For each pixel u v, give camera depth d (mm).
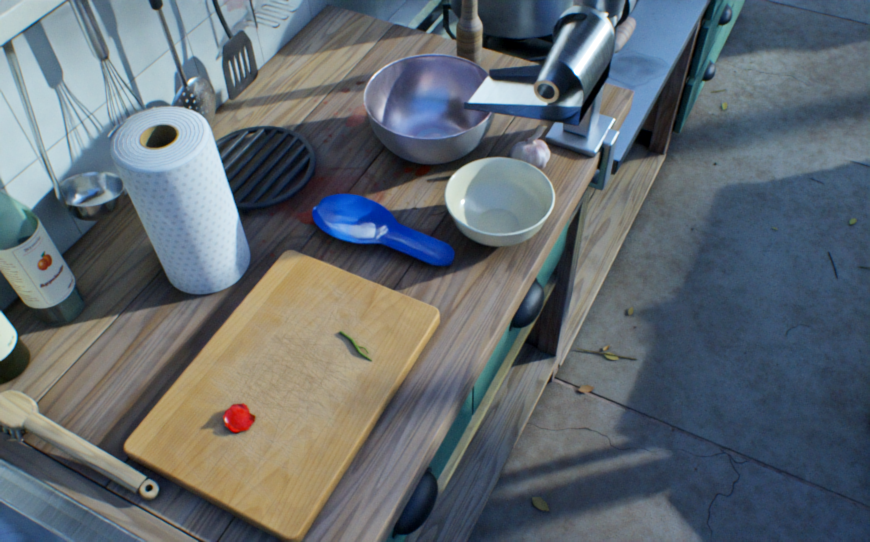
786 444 1882
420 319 999
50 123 1012
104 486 893
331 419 913
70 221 1101
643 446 1887
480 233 1034
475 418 1473
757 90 2708
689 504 1795
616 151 1451
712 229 2315
